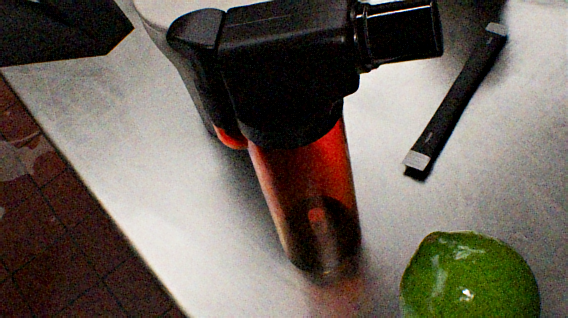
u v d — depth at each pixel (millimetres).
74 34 137
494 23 364
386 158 328
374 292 287
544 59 348
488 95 340
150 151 357
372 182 321
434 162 321
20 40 125
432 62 360
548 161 310
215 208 328
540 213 295
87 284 1321
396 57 193
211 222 323
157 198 338
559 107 327
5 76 418
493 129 327
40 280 1345
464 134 328
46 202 1465
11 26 122
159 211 333
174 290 305
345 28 188
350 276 294
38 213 1450
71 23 132
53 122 384
